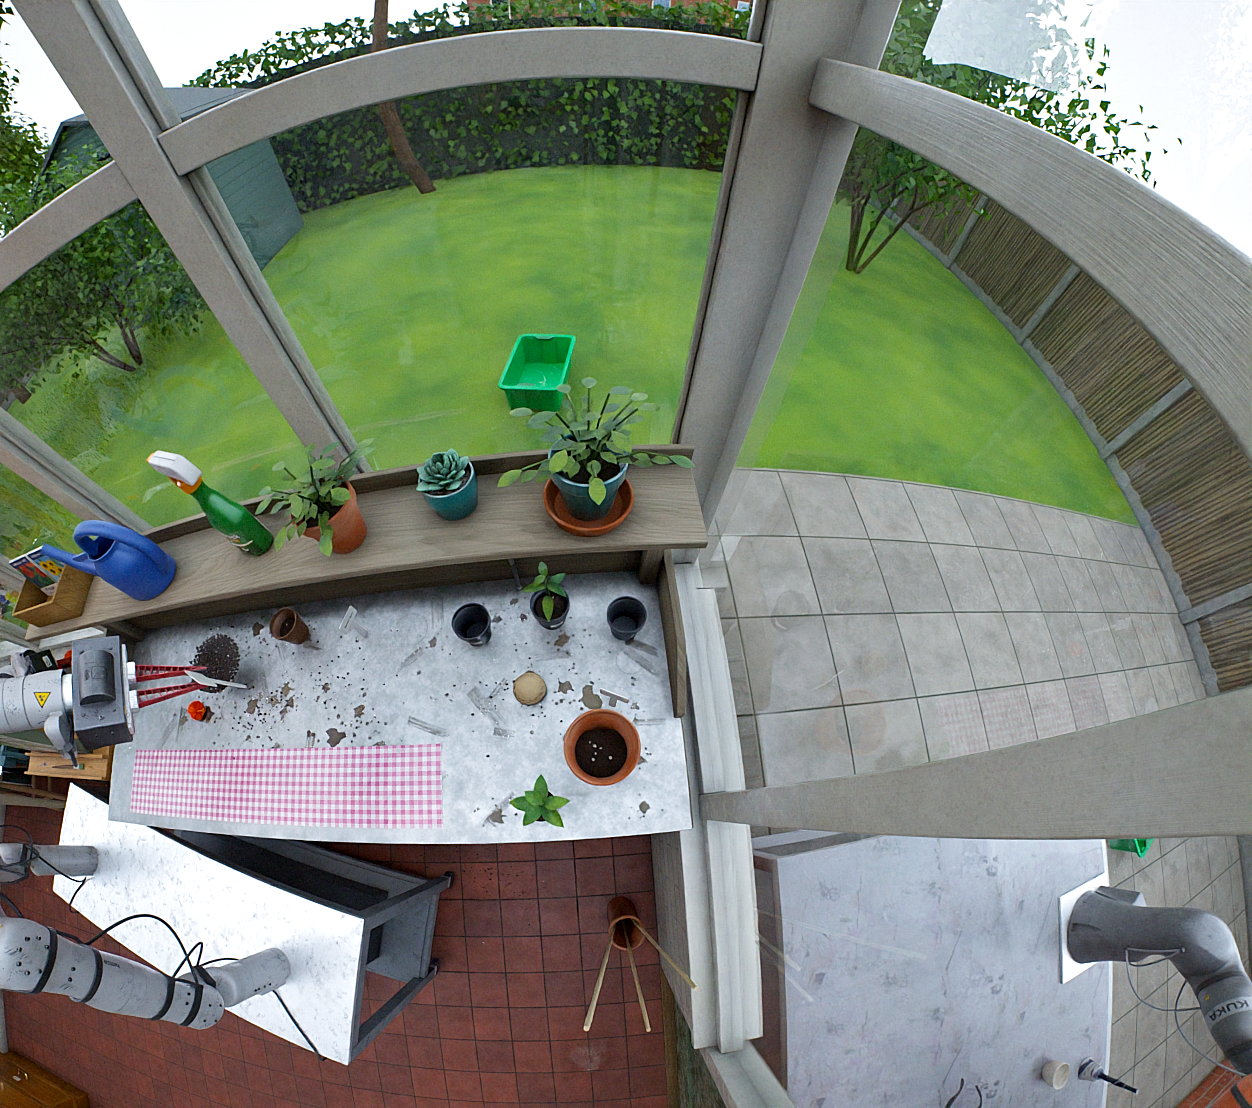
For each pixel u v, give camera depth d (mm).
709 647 1063
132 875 850
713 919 849
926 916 850
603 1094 1320
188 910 836
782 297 417
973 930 829
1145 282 66
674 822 801
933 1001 780
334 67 149
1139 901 663
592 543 595
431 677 884
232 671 830
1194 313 54
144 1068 1185
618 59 177
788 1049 771
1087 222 75
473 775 827
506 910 1551
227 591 582
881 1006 789
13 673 493
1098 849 862
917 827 269
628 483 593
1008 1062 695
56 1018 1183
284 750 834
